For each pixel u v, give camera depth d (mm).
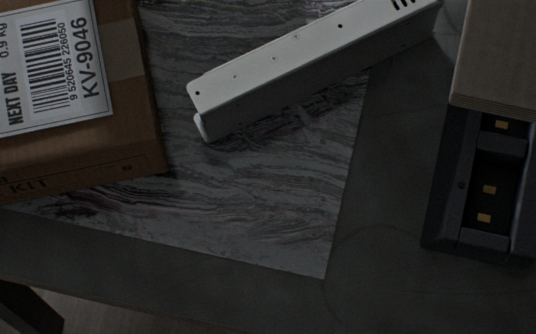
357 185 1095
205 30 1130
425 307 1067
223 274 1077
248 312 1068
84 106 1007
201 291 1073
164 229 1085
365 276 1075
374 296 1070
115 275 1077
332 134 1105
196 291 1073
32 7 1029
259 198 1091
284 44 1039
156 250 1082
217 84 1031
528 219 1029
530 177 1038
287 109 1111
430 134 1105
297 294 1071
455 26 1131
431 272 1075
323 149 1101
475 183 1077
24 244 1085
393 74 1120
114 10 1029
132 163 1051
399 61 1123
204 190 1093
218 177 1096
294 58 1036
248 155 1101
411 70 1121
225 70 1034
